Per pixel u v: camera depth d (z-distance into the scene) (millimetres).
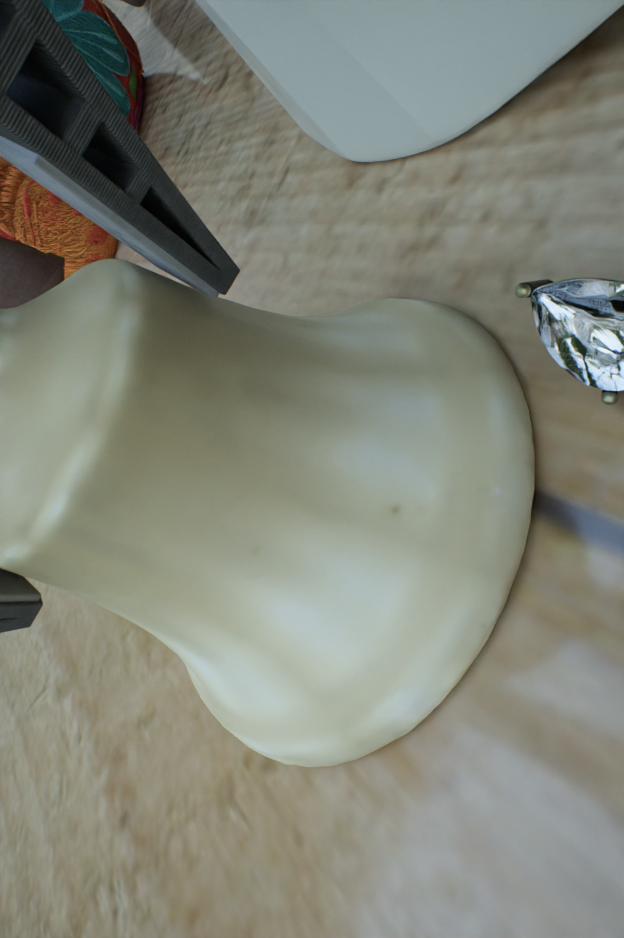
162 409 78
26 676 202
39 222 255
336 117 140
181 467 79
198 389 81
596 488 85
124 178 70
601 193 100
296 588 88
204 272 84
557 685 80
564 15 102
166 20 353
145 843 131
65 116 62
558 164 108
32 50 58
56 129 62
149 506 79
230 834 114
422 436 91
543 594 85
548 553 87
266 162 195
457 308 115
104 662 168
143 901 125
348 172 158
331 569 87
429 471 90
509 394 95
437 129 127
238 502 83
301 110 148
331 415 89
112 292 81
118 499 77
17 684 206
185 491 80
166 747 136
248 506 83
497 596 87
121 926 128
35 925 151
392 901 87
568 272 99
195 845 120
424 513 88
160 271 232
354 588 88
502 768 82
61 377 77
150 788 136
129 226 72
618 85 104
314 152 174
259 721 103
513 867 77
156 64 337
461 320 107
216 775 122
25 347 80
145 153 68
